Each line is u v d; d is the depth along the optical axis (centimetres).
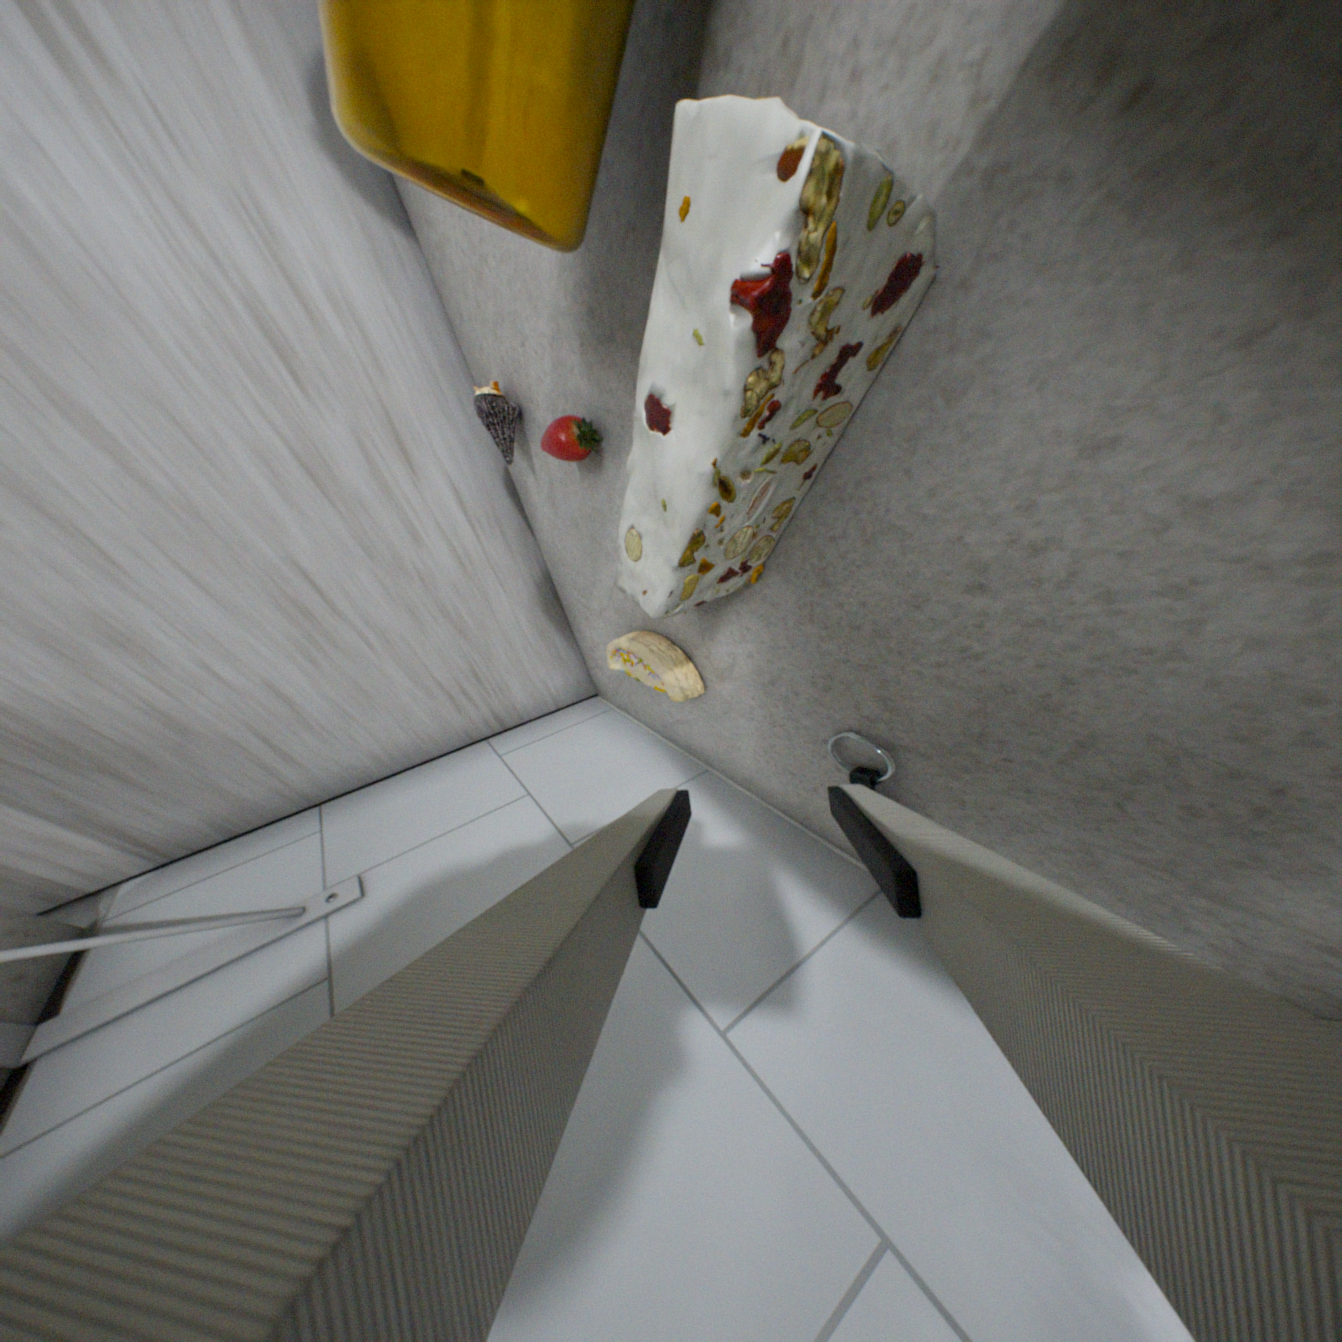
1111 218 7.0
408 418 26.4
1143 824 12.0
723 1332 12.3
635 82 10.9
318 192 20.3
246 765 31.6
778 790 27.6
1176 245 6.7
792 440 11.1
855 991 19.4
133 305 19.2
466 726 40.5
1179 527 8.3
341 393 24.2
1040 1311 12.0
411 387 25.8
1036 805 14.2
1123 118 6.4
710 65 9.6
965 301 8.7
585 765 36.7
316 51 18.4
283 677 30.0
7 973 22.9
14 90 15.5
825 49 8.2
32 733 24.5
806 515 14.4
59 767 25.9
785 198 6.3
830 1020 18.5
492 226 17.7
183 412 21.5
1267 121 5.7
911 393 10.3
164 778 29.2
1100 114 6.5
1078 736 11.9
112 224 17.9
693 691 26.3
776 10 8.4
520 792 34.6
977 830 16.8
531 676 41.6
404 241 22.6
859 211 6.9
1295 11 5.2
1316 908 10.1
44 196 16.8
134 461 21.4
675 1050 18.3
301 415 23.8
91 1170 17.1
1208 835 11.0
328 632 30.1
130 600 23.9
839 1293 12.6
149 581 23.9
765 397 9.3
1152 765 11.0
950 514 11.2
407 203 21.2
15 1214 16.3
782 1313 12.4
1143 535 8.8
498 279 19.3
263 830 34.3
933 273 8.7
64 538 21.5
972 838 17.2
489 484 30.8
